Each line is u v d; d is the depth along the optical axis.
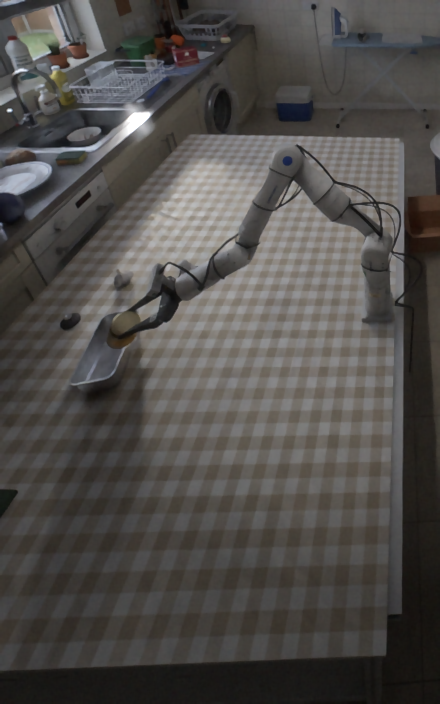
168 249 1.633
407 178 3.227
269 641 0.784
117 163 1.993
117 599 0.823
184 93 2.624
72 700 0.974
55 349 1.264
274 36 3.878
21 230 1.444
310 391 1.183
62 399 1.141
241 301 1.437
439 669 1.164
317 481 1.001
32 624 0.792
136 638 0.781
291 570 0.867
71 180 1.689
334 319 1.389
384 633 0.797
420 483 1.535
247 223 1.142
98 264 1.556
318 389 1.189
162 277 1.098
